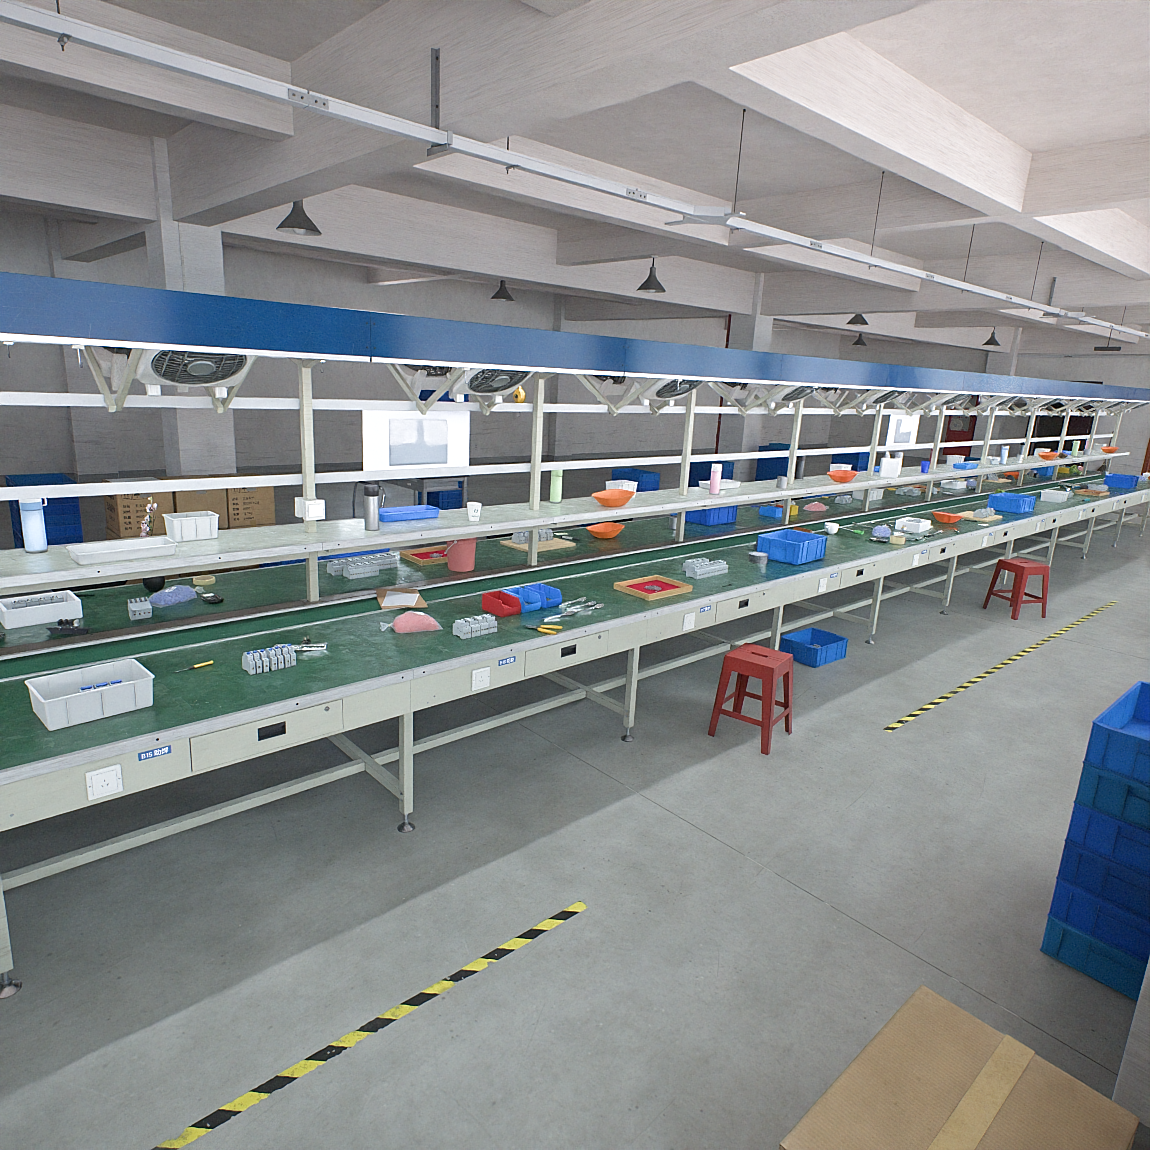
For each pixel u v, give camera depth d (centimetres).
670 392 459.8
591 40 290.3
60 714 225.6
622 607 373.9
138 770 226.6
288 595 365.5
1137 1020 188.9
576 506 452.1
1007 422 2073.4
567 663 340.2
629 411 471.5
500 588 393.5
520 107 334.4
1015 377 693.4
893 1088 132.4
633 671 389.3
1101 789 244.0
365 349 273.6
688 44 264.1
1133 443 1876.4
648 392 440.6
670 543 520.9
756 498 540.8
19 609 305.2
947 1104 130.1
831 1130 124.4
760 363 433.1
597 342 347.1
